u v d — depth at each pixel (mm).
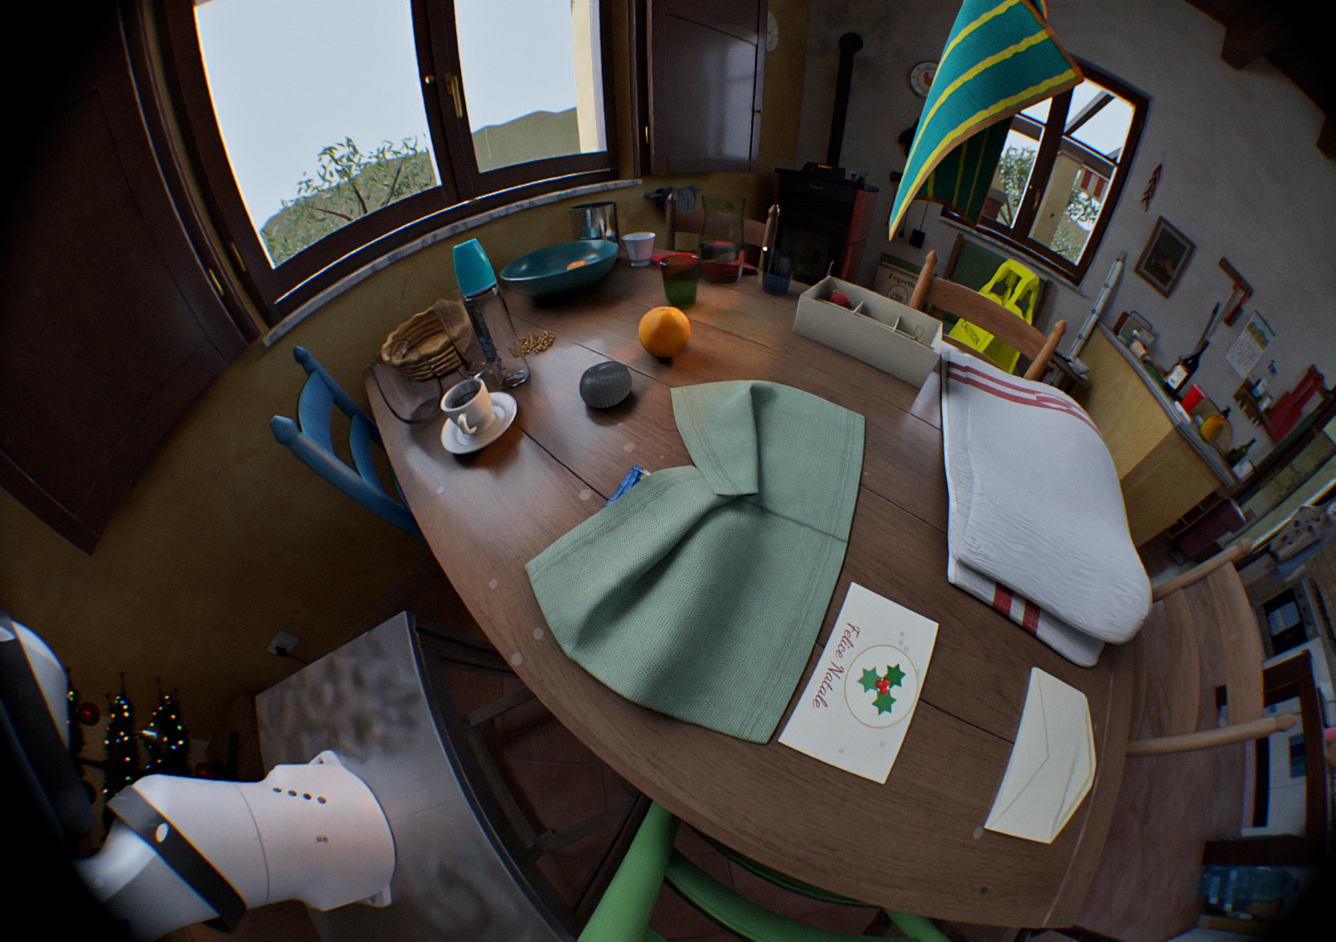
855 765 161
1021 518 251
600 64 521
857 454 355
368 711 175
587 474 334
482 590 247
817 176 1167
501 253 708
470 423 332
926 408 419
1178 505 422
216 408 207
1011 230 1062
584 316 570
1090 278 848
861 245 1507
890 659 214
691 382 434
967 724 166
